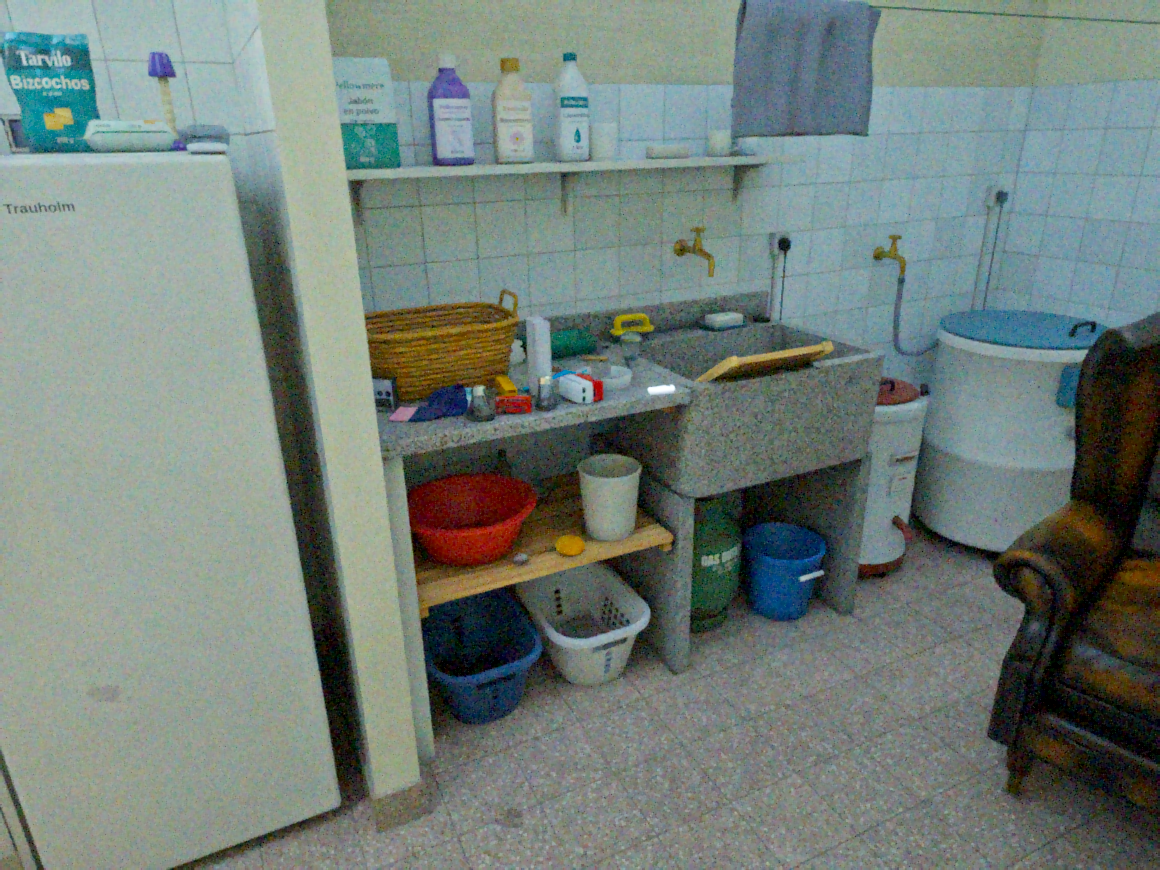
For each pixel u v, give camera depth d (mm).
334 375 1382
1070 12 2715
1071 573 1650
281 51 1189
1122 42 2586
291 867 1668
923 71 2627
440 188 2044
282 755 1651
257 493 1449
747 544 2539
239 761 1611
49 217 1177
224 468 1408
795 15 1749
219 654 1517
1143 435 1872
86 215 1197
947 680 2192
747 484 2085
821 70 1842
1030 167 2934
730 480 2052
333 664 2150
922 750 1948
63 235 1192
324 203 1284
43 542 1316
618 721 2060
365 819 1780
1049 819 1750
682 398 1881
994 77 2776
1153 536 1874
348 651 1728
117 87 1677
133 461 1337
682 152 2172
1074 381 2444
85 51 1403
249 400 1389
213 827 1633
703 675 2229
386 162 1837
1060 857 1660
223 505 1428
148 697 1482
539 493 2277
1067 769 1626
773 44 1759
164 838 1592
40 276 1196
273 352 1990
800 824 1746
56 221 1183
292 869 1663
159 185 1226
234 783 1622
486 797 1832
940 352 2756
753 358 1903
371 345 1768
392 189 1991
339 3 1808
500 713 2063
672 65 2221
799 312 2726
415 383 1825
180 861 1625
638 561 2317
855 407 2165
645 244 2370
